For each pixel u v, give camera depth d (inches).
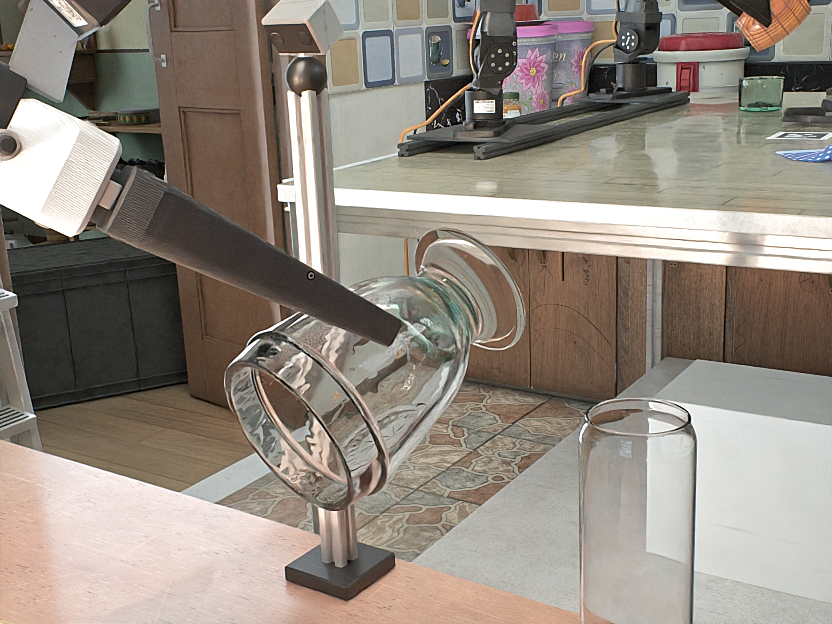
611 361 121.55
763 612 64.72
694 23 132.62
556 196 52.09
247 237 16.75
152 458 114.95
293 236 60.38
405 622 29.74
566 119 85.32
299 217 29.42
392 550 93.14
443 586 31.48
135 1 182.56
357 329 18.37
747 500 66.45
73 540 35.33
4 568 33.75
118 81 189.42
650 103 86.83
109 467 113.15
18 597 32.01
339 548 31.67
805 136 68.88
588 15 139.68
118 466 113.29
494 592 31.05
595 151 66.77
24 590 32.39
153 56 119.64
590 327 121.94
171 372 136.71
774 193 50.25
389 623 29.73
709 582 68.21
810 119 73.72
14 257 135.05
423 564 71.86
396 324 18.78
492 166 62.59
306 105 28.33
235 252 16.68
